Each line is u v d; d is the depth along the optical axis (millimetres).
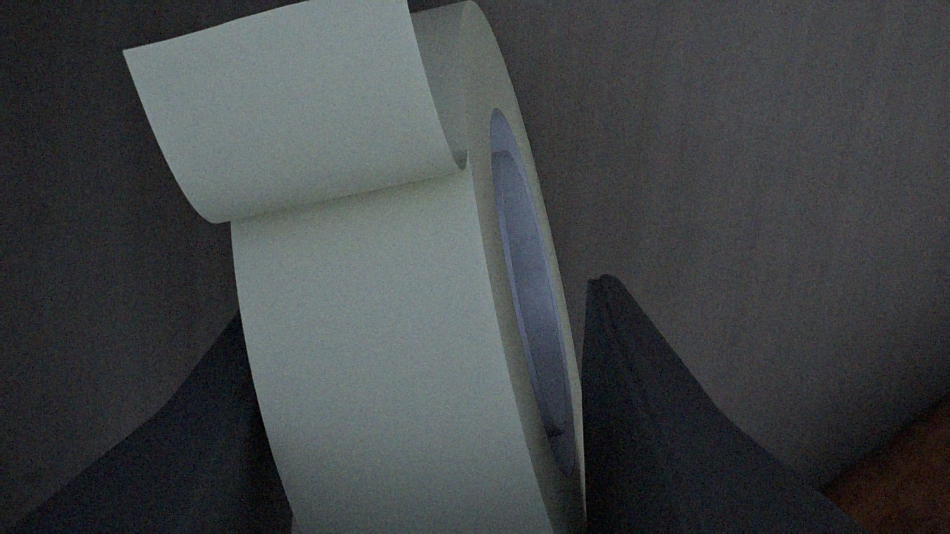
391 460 96
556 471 109
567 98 141
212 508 85
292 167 88
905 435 152
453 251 94
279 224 97
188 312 155
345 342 95
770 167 143
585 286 150
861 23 136
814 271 148
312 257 96
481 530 99
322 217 97
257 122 86
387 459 96
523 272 133
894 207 144
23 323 156
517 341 101
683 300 150
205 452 91
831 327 151
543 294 133
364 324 95
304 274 96
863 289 149
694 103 141
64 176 148
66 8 140
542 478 99
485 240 95
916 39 136
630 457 102
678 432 96
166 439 92
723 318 151
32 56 143
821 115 140
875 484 149
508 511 98
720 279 149
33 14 141
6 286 155
